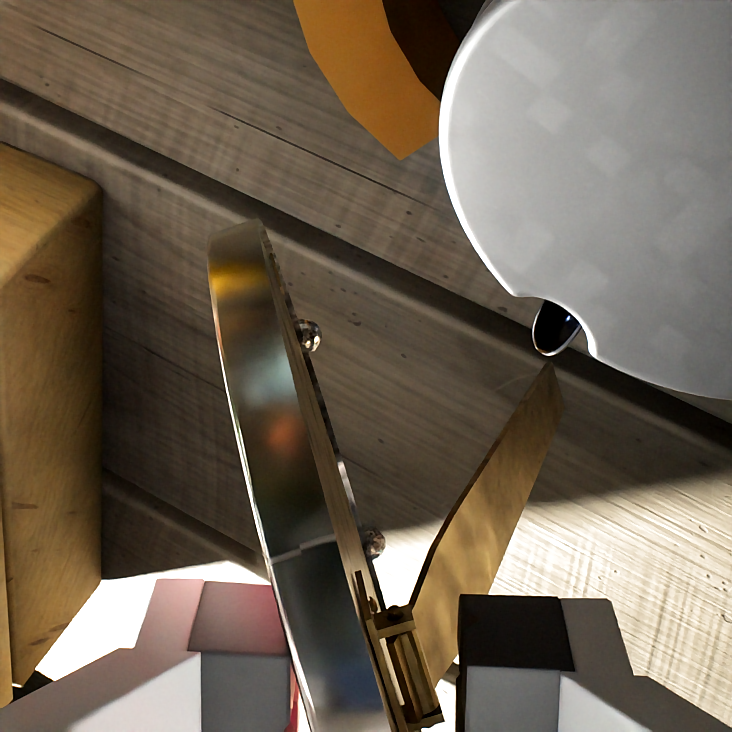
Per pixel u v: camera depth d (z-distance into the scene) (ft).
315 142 1.280
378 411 1.422
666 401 1.271
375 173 1.265
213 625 0.475
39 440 1.520
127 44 1.328
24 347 1.415
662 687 0.437
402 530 1.499
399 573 1.538
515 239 0.827
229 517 1.634
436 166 1.228
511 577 1.455
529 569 1.436
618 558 1.367
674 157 0.748
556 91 0.762
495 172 0.809
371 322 1.363
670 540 1.322
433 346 1.340
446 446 1.401
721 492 1.263
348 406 1.440
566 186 0.790
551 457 1.341
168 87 1.332
